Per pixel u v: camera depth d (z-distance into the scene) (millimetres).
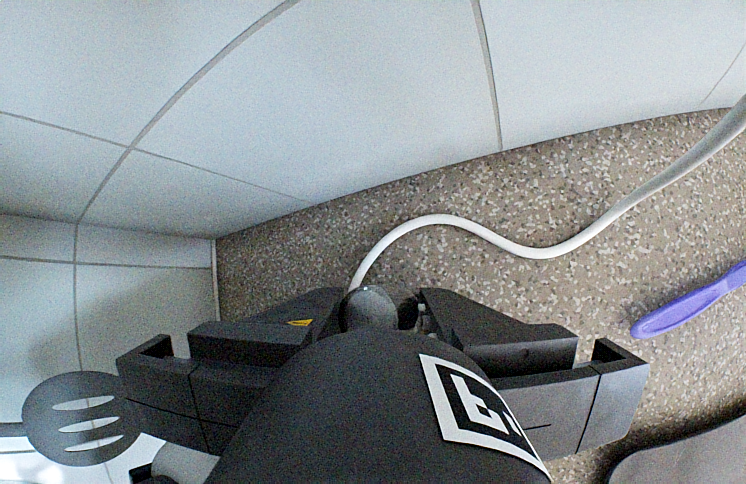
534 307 159
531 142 163
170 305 247
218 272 299
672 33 59
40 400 87
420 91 109
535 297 159
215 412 60
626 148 137
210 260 301
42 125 68
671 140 121
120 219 189
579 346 143
